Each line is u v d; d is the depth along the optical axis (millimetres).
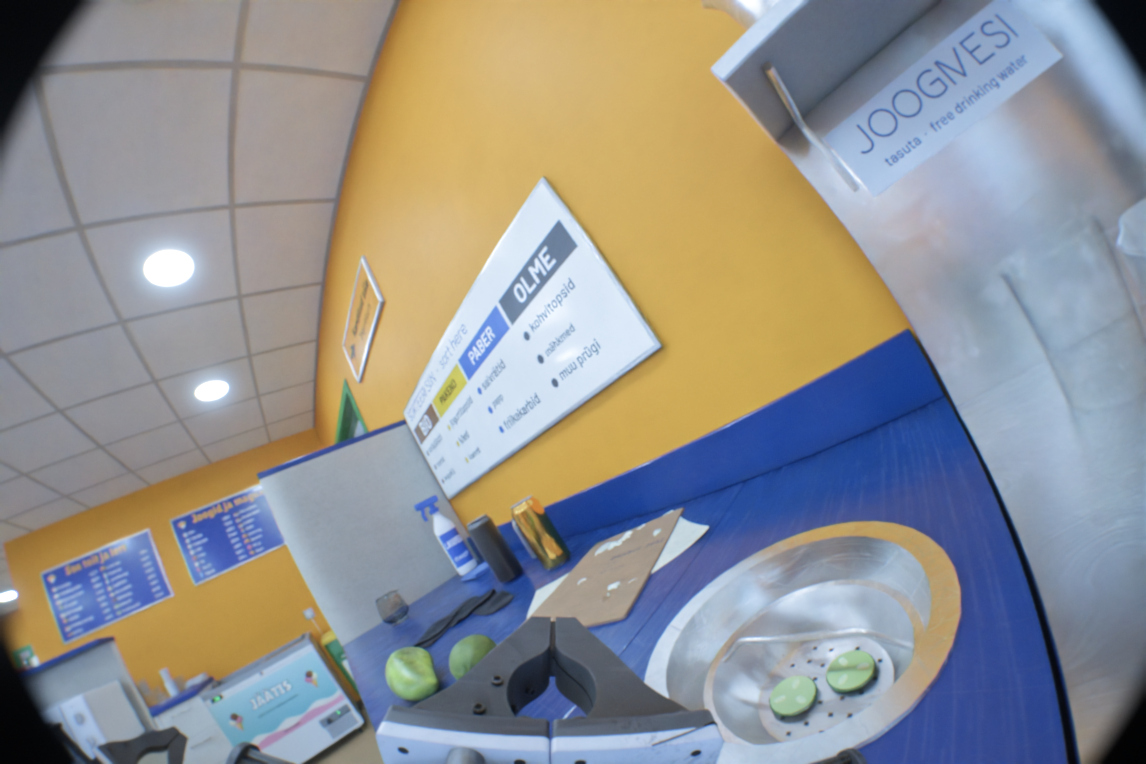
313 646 2110
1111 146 163
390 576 1175
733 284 539
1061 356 258
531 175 720
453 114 816
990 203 280
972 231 303
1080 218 214
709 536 468
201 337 1517
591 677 106
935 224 328
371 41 909
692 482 654
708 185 514
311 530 1085
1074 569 110
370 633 968
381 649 730
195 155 836
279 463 3005
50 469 1174
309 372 2512
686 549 471
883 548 244
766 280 506
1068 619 94
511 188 765
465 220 894
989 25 201
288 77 846
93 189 626
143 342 1242
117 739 525
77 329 896
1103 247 203
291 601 2538
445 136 858
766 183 462
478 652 371
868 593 249
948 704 101
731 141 471
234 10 557
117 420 1428
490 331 926
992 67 221
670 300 614
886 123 324
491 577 953
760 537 382
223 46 622
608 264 660
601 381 742
